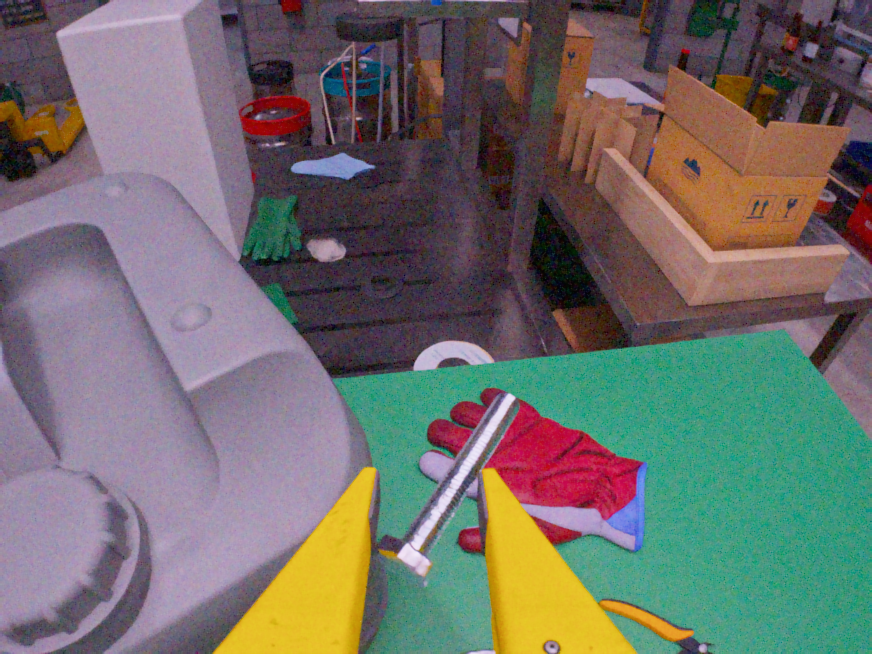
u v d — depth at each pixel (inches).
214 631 8.05
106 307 12.17
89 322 11.79
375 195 58.26
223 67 23.59
